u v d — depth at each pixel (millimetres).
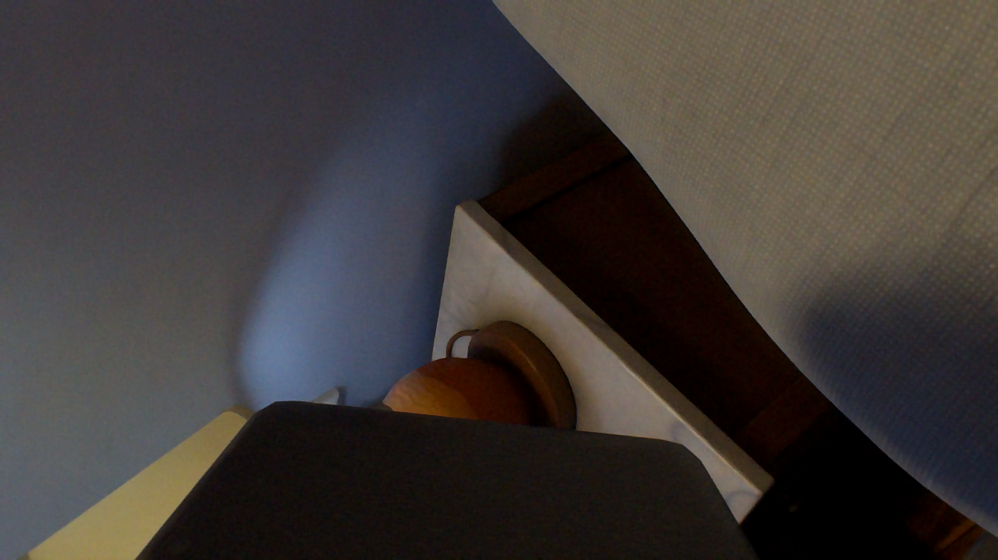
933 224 133
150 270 623
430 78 695
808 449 1050
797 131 144
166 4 492
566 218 823
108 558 564
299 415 56
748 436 677
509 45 738
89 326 618
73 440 689
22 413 630
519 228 805
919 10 124
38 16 447
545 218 819
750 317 774
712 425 673
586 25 172
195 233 629
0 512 686
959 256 132
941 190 130
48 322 589
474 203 796
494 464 51
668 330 750
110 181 547
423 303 938
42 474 690
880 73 132
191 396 759
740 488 653
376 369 964
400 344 964
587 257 793
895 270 139
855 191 140
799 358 166
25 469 672
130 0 476
